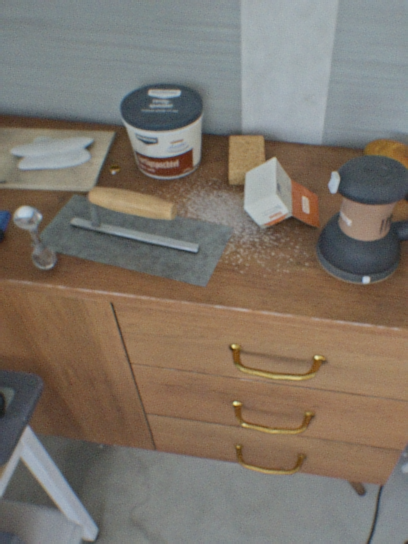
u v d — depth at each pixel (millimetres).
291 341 770
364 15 808
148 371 895
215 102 954
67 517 1098
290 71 890
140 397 977
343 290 739
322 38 843
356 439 965
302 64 878
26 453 845
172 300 723
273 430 895
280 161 944
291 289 739
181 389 924
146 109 846
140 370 896
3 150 938
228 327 768
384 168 674
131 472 1317
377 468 1041
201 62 902
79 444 1364
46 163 902
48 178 886
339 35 836
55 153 914
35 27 900
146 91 884
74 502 1045
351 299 729
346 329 711
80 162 914
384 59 853
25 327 849
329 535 1224
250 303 721
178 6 839
